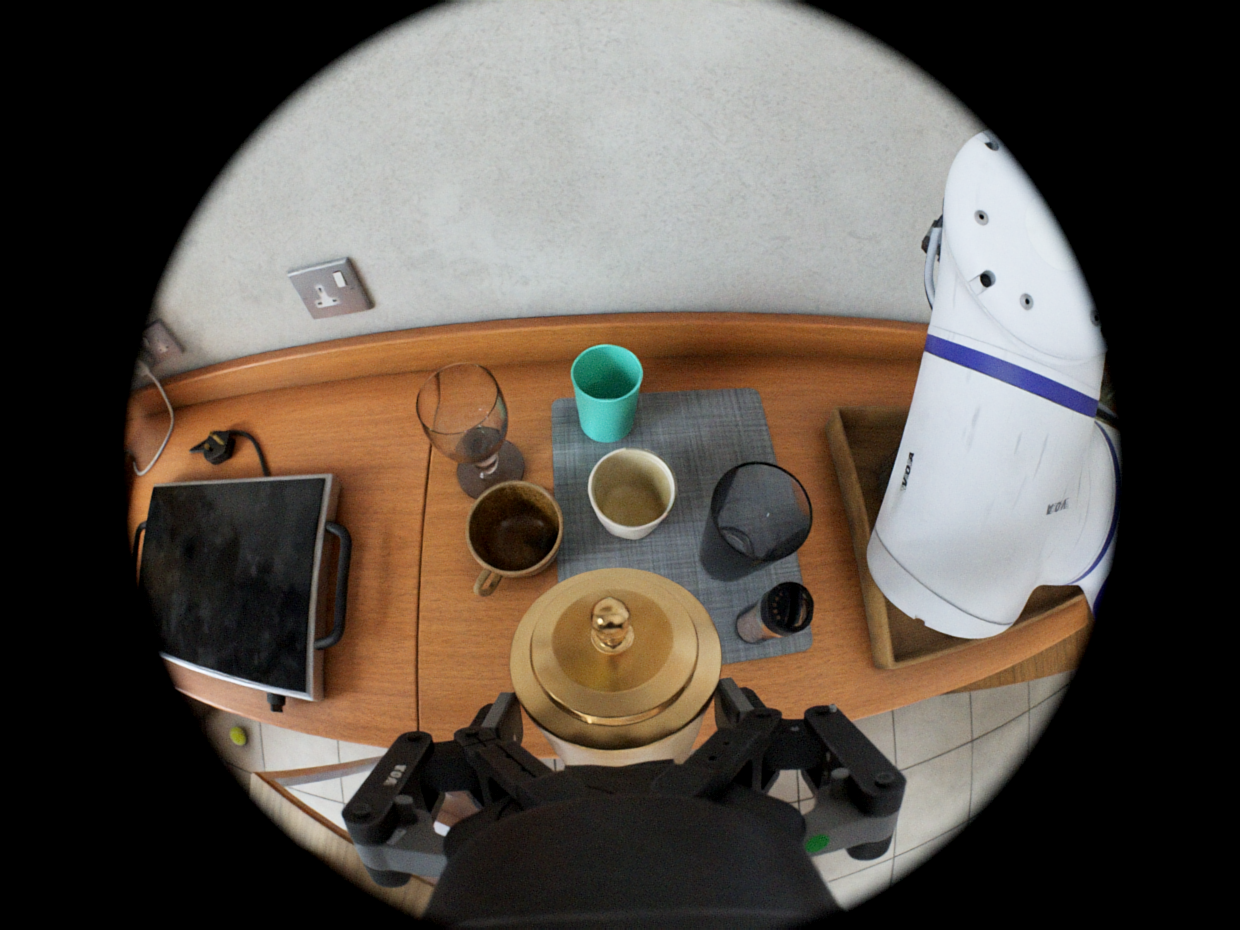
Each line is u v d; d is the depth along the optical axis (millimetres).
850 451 587
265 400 611
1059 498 147
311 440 583
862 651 484
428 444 584
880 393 636
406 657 472
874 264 521
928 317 606
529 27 264
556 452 582
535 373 632
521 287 543
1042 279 119
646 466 524
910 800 1068
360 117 310
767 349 640
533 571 462
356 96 288
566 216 457
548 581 516
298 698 411
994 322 143
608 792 105
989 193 121
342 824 1003
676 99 341
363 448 580
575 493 560
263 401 611
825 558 532
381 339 572
